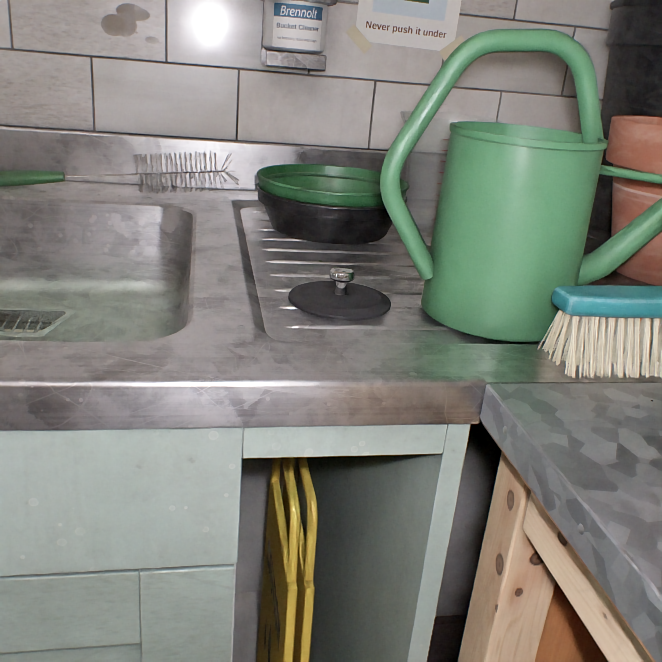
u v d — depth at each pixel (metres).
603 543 0.341
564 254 0.551
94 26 0.919
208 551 0.505
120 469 0.466
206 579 0.515
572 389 0.486
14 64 0.920
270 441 0.478
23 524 0.469
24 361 0.453
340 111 1.018
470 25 1.003
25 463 0.451
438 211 0.592
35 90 0.937
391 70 1.008
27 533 0.472
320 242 0.806
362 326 0.577
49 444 0.449
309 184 0.926
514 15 1.011
